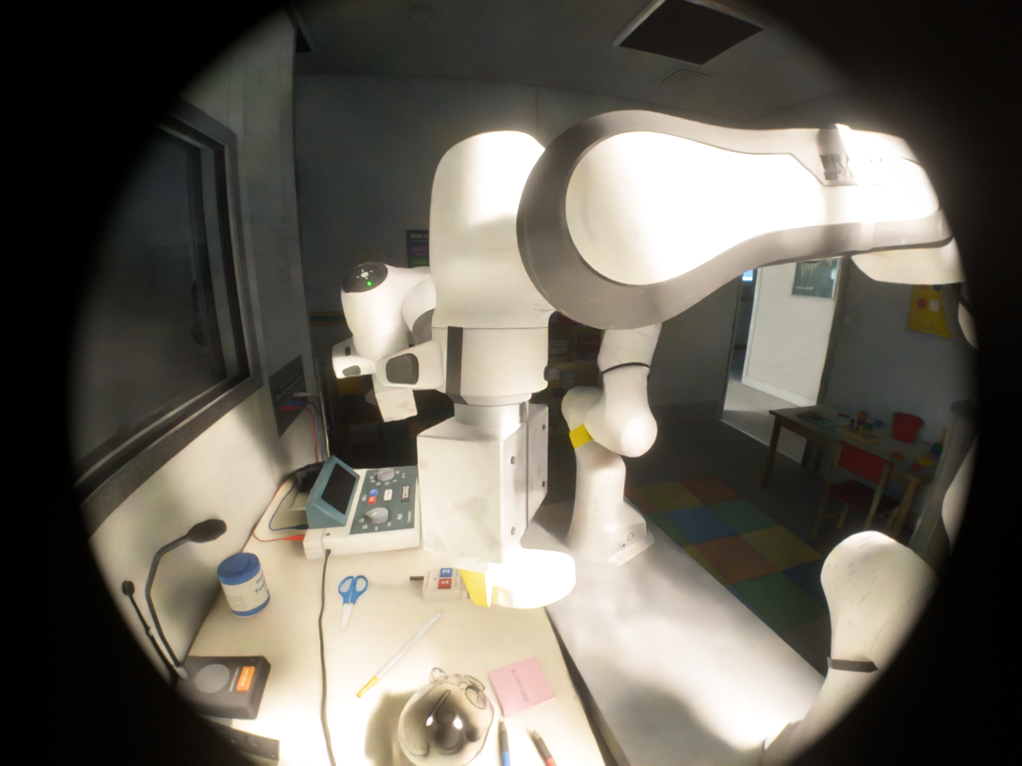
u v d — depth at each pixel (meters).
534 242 0.179
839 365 2.452
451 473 0.265
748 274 7.319
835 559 0.398
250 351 0.951
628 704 0.580
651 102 2.806
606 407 0.800
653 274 0.164
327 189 2.518
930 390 1.867
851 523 2.073
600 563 0.905
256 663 0.516
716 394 3.596
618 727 0.544
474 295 0.260
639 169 0.152
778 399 4.317
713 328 3.378
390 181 2.595
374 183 2.576
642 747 0.512
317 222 2.564
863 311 2.253
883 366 2.150
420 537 0.881
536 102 2.644
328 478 0.907
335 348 0.679
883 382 2.156
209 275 0.873
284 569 0.759
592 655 0.671
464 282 0.259
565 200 0.161
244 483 0.878
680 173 0.153
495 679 0.553
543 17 1.784
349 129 2.438
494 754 0.452
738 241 0.164
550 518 1.072
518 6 1.689
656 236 0.157
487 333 0.260
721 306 3.336
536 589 0.304
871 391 2.237
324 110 2.365
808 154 0.158
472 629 0.647
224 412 0.795
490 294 0.259
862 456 1.709
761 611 1.523
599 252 0.161
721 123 2.971
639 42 1.923
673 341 3.309
